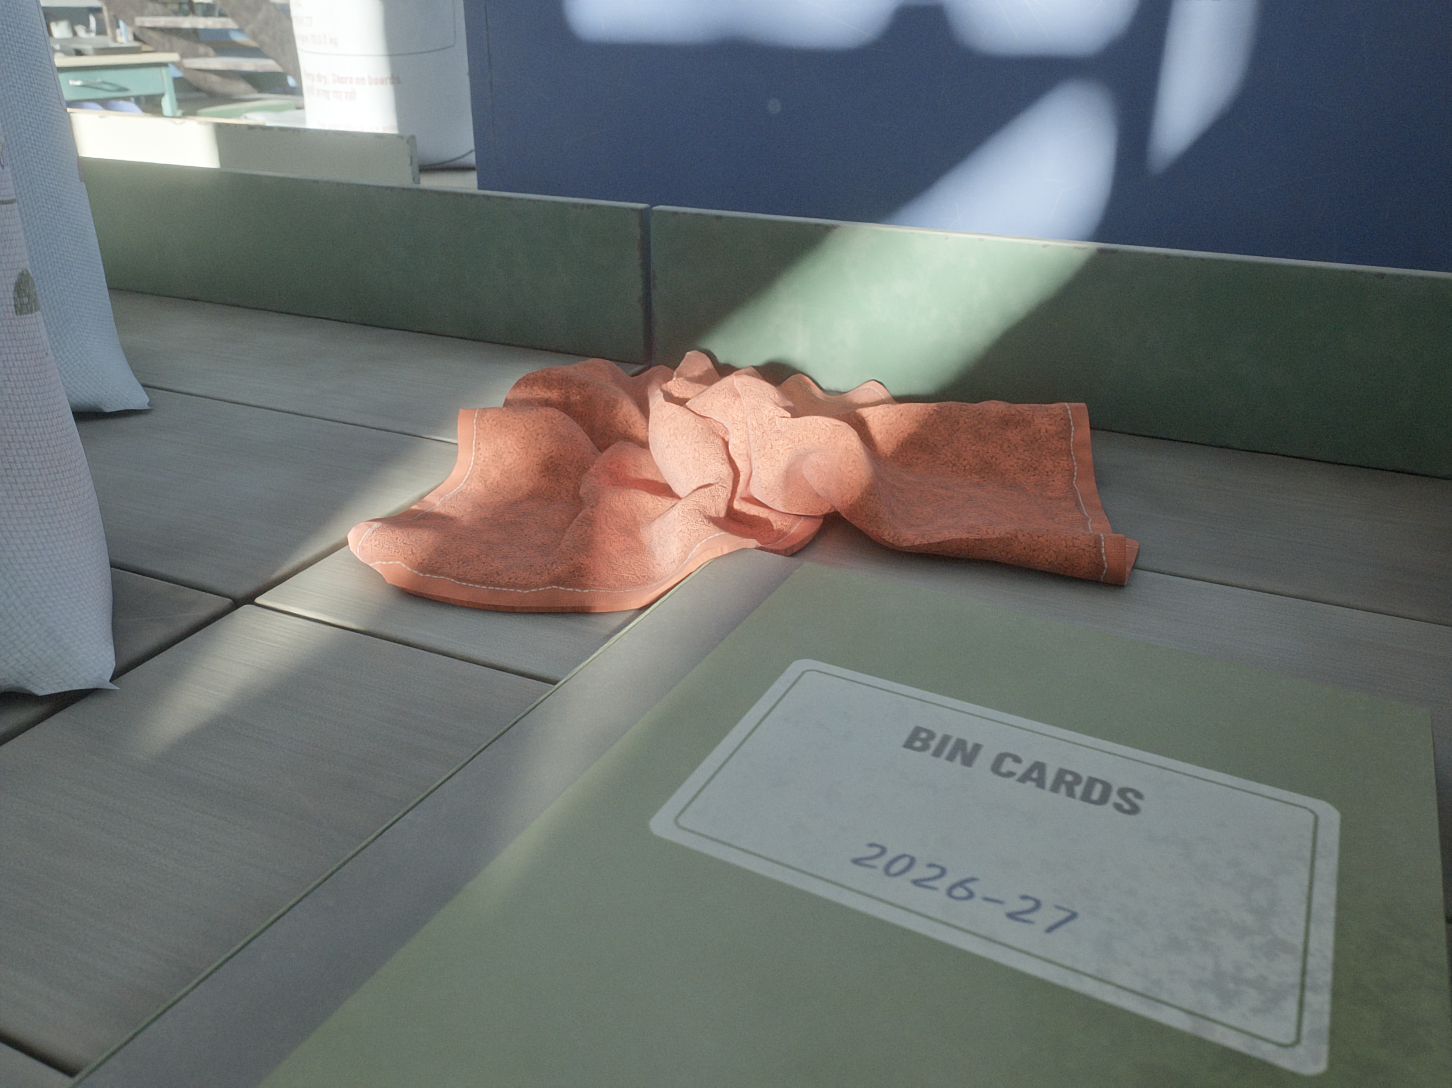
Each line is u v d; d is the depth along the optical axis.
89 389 0.627
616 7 0.910
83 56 4.653
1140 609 0.445
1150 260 0.587
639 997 0.247
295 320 0.828
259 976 0.251
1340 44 0.726
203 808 0.330
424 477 0.560
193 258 0.859
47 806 0.330
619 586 0.447
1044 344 0.626
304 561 0.478
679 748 0.329
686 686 0.359
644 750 0.328
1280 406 0.589
